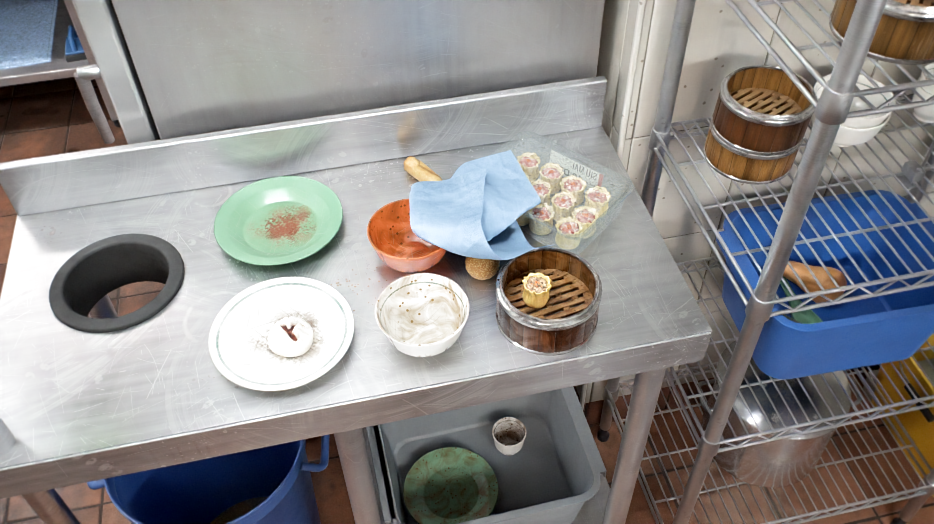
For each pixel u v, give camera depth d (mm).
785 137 1166
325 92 1249
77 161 1187
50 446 970
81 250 1175
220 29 1142
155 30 1123
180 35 1135
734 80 1229
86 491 1900
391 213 1163
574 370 1063
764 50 1299
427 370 1036
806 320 1483
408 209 1169
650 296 1113
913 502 1727
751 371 1595
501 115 1295
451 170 1291
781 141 1170
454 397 1047
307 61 1206
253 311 1093
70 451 966
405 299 1078
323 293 1101
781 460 1580
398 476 1653
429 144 1305
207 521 1776
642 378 1157
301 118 1273
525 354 1051
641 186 1453
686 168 1446
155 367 1045
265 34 1162
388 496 1472
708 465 1376
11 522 1854
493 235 1116
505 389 1060
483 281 1135
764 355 1378
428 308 1085
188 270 1156
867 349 1366
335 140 1260
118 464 993
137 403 1009
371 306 1107
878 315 1278
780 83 1234
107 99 2717
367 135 1266
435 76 1272
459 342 1065
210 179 1260
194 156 1225
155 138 1254
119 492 1393
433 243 1089
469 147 1328
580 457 1552
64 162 1184
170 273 1142
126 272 1224
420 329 1071
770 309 1086
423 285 1074
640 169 1423
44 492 1043
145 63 1153
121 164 1207
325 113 1276
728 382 1211
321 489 1895
